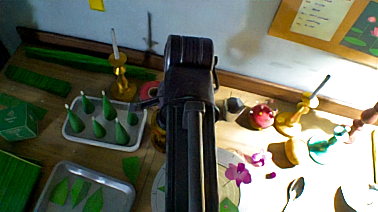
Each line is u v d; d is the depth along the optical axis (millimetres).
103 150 751
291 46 701
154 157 756
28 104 799
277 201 719
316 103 705
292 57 734
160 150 763
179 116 334
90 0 569
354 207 683
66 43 886
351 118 875
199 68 380
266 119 794
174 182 293
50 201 661
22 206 618
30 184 650
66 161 698
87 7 744
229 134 813
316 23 604
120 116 809
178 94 346
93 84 860
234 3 631
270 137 819
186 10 683
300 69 765
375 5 515
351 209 718
